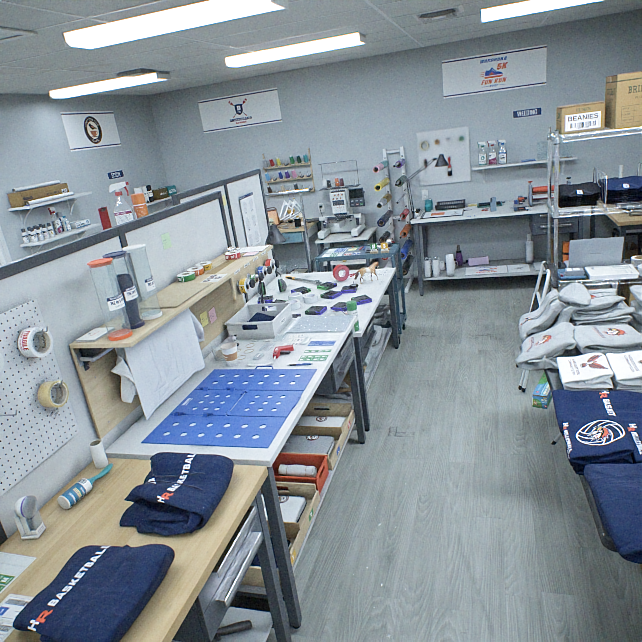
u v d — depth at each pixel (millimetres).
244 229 4566
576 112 3401
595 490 1773
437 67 6248
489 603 2410
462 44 6101
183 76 5761
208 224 3251
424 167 6656
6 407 1835
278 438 2213
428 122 6483
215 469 1917
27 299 1971
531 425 3652
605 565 2516
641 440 1996
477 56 6102
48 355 2015
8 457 1837
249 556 1870
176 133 7359
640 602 2315
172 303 2462
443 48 6164
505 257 6808
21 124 5281
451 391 4227
